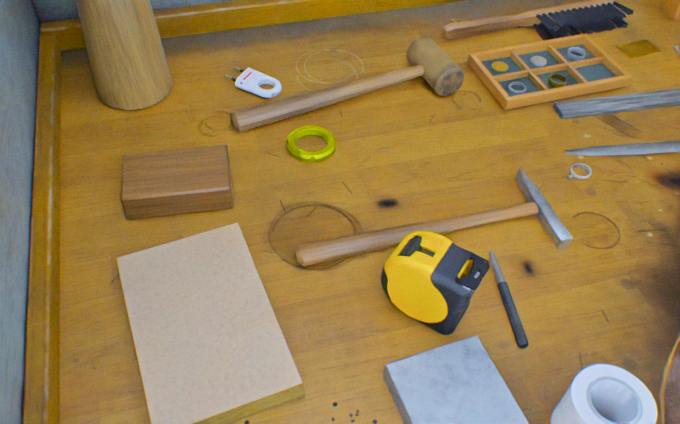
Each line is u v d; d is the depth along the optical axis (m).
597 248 0.587
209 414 0.442
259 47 0.792
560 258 0.577
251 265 0.528
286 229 0.590
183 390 0.454
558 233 0.579
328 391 0.481
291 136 0.666
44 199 0.565
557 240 0.578
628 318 0.535
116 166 0.639
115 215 0.594
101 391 0.475
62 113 0.693
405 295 0.506
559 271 0.567
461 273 0.480
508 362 0.503
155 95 0.698
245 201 0.612
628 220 0.612
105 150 0.655
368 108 0.716
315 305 0.533
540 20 0.824
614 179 0.651
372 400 0.477
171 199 0.579
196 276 0.521
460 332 0.520
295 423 0.463
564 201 0.627
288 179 0.635
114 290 0.537
